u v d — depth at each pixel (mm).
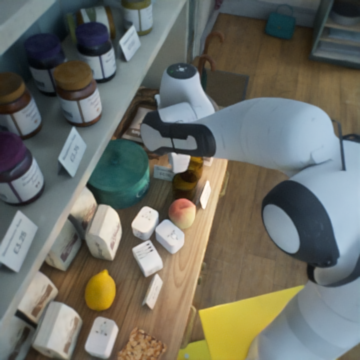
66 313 743
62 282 914
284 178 2267
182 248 980
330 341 542
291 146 455
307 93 2787
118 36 865
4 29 339
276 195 429
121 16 923
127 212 1047
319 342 549
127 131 1207
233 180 2248
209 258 1921
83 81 598
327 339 542
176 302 889
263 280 1853
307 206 403
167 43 1153
